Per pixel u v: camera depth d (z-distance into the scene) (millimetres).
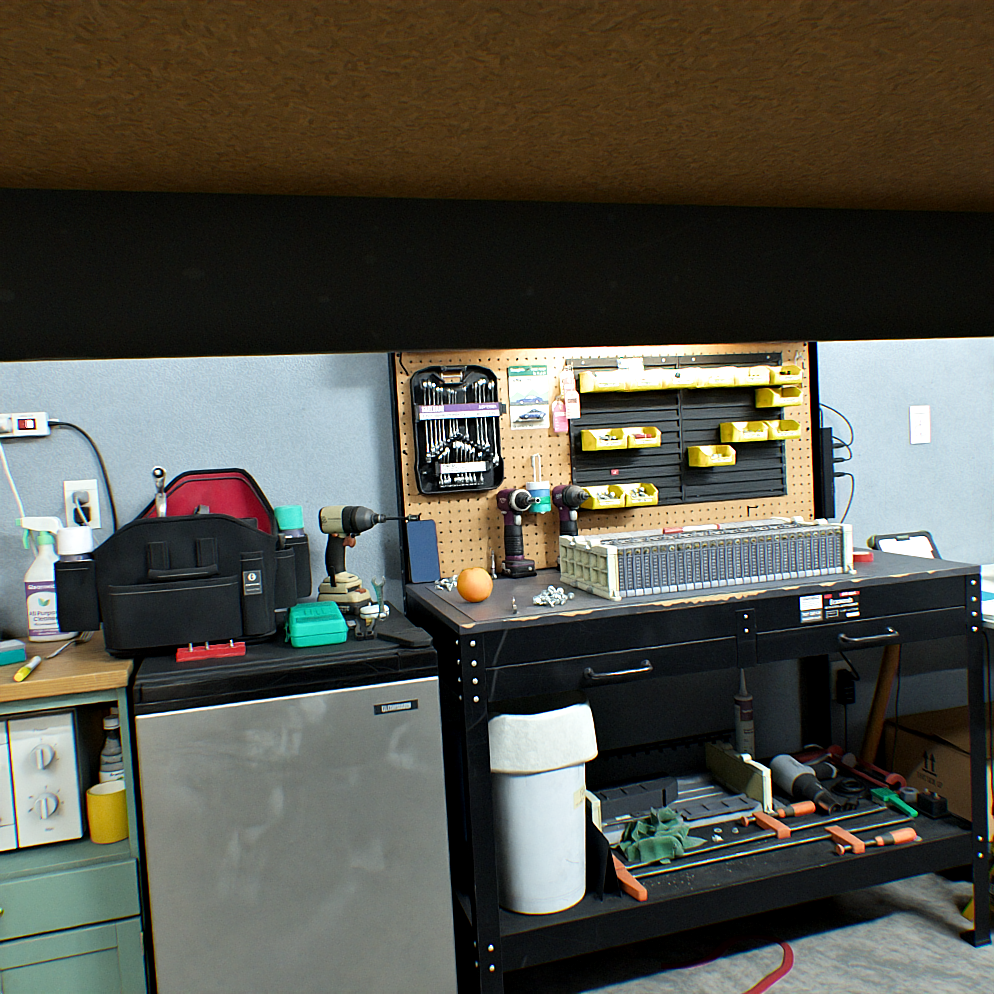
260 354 212
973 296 270
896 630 1935
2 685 1558
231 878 1570
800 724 2614
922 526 2712
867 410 2638
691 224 242
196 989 1560
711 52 145
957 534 2751
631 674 1720
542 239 230
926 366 2693
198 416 2100
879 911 2205
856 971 1968
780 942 2093
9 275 195
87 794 1695
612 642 1744
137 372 2058
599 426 2335
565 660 1715
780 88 162
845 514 2542
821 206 251
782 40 142
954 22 139
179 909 1547
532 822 1749
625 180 215
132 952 1643
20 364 1988
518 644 1688
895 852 1959
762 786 2187
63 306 199
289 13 125
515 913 1787
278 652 1687
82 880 1613
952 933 2093
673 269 241
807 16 134
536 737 1721
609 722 2437
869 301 259
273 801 1586
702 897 1824
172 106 155
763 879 1865
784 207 250
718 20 134
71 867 1624
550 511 2308
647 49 143
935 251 265
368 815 1636
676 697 2494
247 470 2137
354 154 185
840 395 2609
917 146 201
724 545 1886
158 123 162
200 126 165
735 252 246
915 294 264
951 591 1975
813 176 221
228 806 1564
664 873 1916
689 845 2028
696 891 1825
